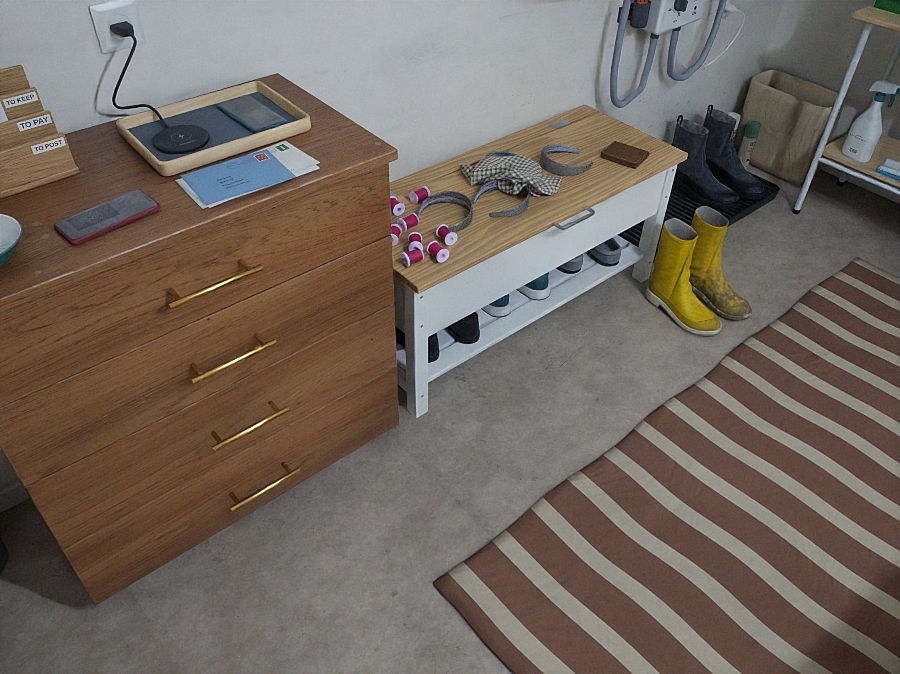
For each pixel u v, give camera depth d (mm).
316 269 1425
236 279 1256
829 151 2629
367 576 1664
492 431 1981
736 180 2784
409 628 1577
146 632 1561
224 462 1547
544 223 1877
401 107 1921
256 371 1470
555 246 2013
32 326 1111
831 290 2435
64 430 1247
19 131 1236
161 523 1521
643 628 1580
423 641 1557
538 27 2089
